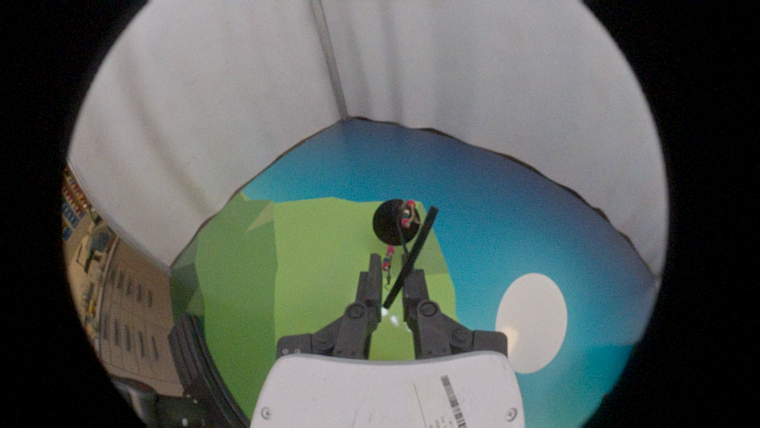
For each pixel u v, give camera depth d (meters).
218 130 0.351
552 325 0.120
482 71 0.256
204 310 0.230
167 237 0.305
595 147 0.134
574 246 0.175
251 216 0.384
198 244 0.360
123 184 0.132
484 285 0.202
